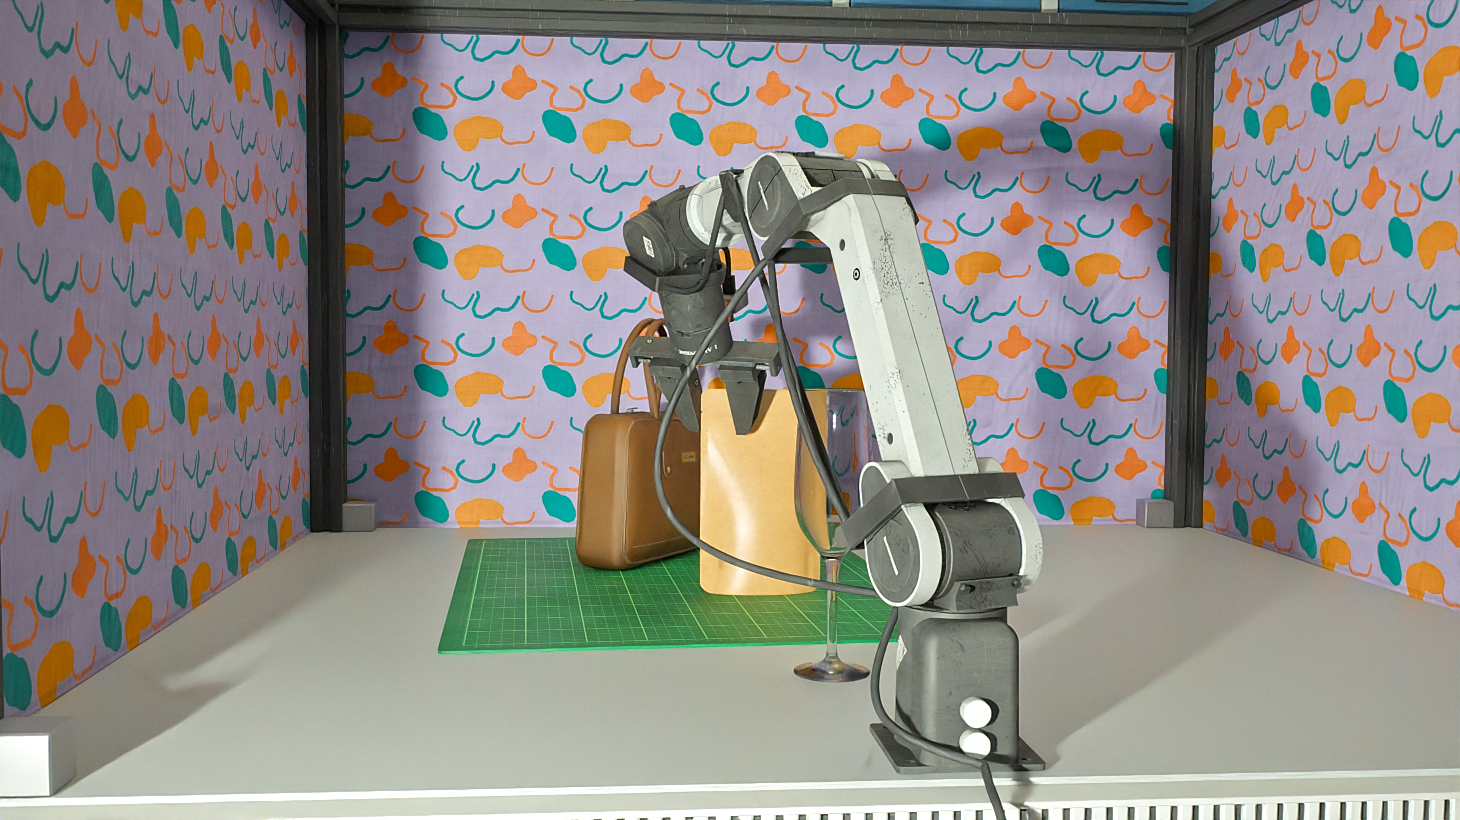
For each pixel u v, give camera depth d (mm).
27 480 896
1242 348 1720
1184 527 1839
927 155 1814
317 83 1704
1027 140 1824
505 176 1768
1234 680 1017
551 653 1087
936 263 1823
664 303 1227
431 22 1711
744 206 1037
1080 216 1836
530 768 799
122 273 1068
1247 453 1705
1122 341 1851
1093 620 1230
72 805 740
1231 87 1752
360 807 740
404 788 763
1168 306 1852
